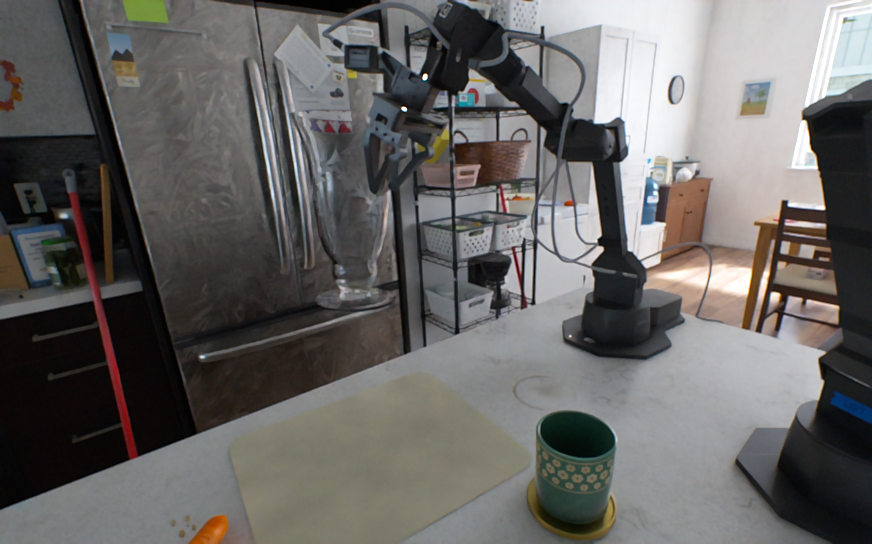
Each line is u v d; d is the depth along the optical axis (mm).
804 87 4112
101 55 1184
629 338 842
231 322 1561
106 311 1439
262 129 1422
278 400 1748
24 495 1383
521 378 766
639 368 782
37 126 1438
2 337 1296
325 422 666
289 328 1703
